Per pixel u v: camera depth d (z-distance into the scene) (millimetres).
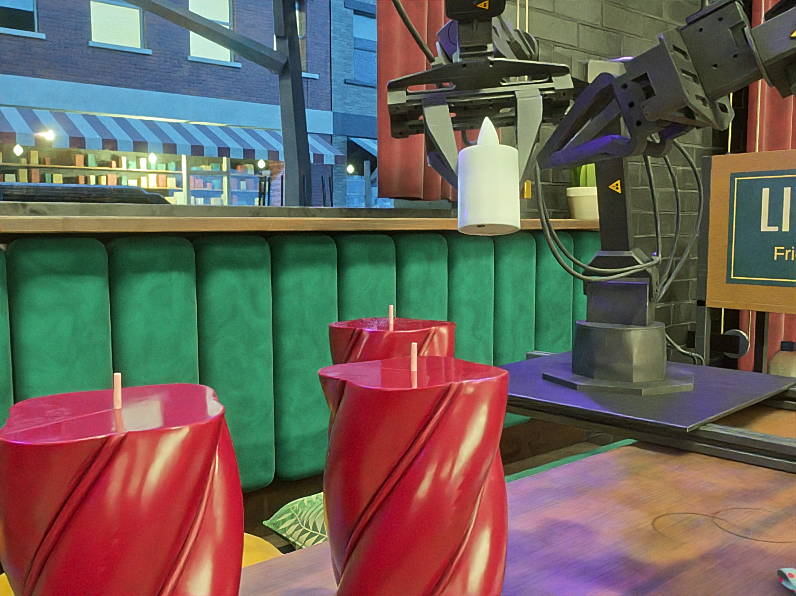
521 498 726
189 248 1332
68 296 1203
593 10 2165
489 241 1810
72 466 211
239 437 1417
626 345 1039
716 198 2105
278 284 1462
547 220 908
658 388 1007
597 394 1006
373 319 477
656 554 601
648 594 536
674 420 870
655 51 422
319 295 1508
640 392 999
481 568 288
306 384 1504
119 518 211
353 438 278
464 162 559
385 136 1601
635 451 876
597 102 484
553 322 1983
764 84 2524
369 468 279
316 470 1539
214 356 1376
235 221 1324
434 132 588
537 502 715
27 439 210
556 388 1044
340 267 1559
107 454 213
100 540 211
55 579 214
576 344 1094
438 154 614
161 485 216
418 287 1674
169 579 227
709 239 2128
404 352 418
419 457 277
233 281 1385
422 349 429
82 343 1222
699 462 834
